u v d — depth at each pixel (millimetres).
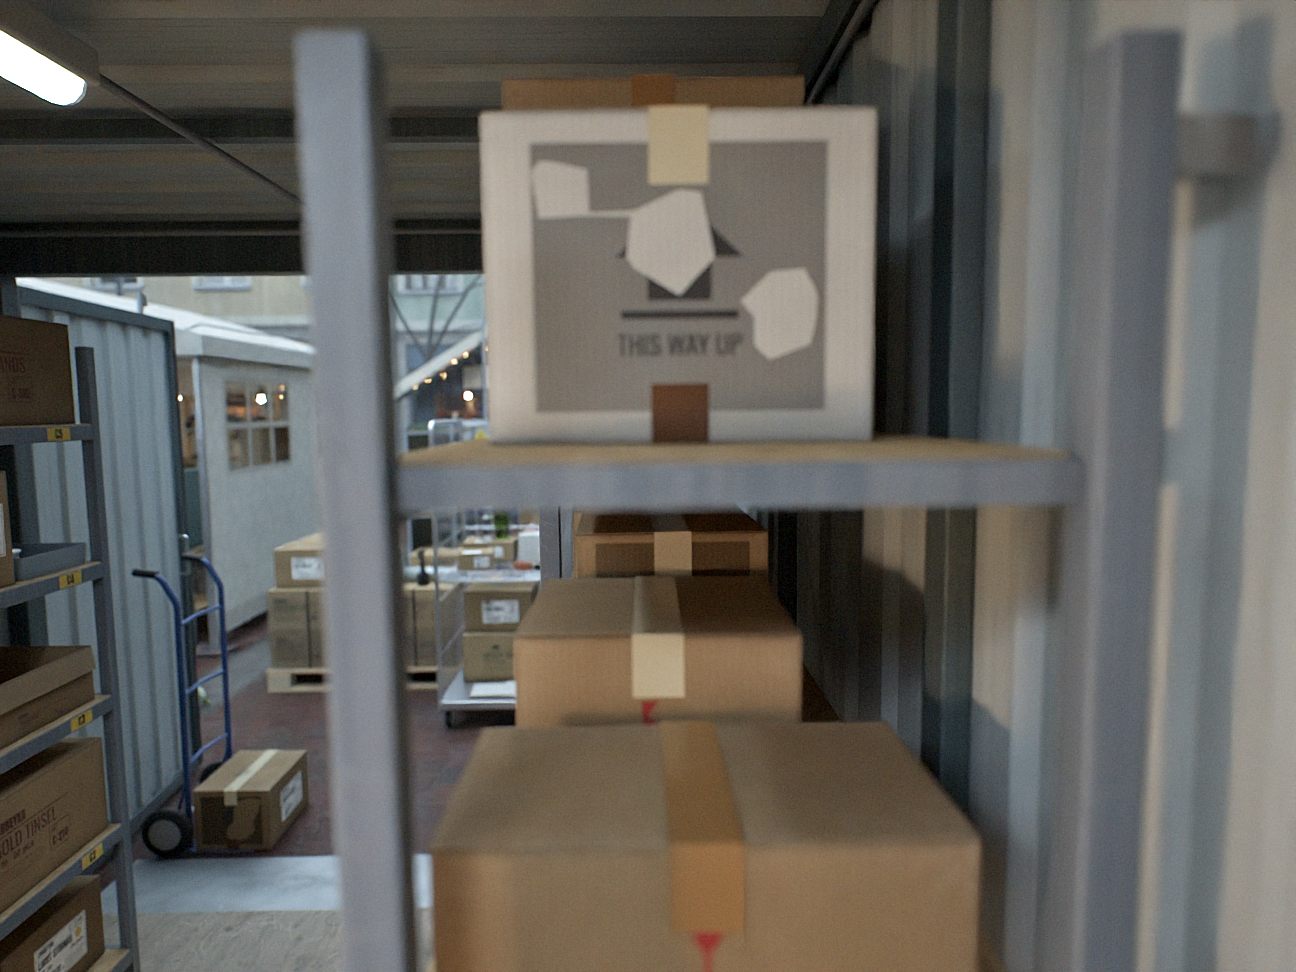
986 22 757
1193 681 516
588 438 698
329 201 427
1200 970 515
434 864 538
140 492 3631
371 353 435
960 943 551
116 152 2006
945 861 545
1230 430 484
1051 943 505
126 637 3502
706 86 937
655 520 1192
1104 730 462
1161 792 534
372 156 429
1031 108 685
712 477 459
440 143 1899
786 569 1467
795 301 686
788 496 461
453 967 545
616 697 786
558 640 781
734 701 787
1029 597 714
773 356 690
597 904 543
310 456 7909
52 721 2266
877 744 698
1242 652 476
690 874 541
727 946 548
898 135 1047
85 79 1267
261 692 5277
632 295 686
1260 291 459
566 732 732
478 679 4925
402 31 1335
